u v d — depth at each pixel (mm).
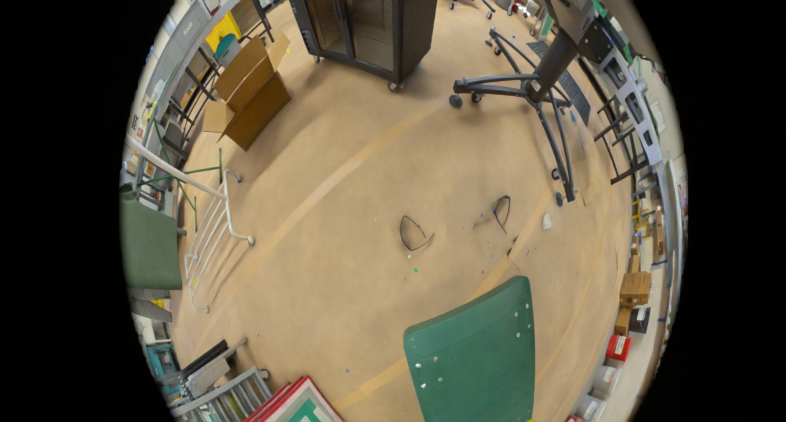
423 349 487
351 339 682
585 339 634
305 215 785
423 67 995
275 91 784
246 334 621
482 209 816
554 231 806
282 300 695
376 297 726
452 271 757
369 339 686
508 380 448
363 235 777
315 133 875
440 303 728
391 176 834
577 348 628
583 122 1065
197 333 501
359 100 923
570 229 812
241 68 632
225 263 697
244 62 624
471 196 827
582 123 1057
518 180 857
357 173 832
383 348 680
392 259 761
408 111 912
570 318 689
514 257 773
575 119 1047
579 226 820
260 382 470
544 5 322
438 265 761
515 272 758
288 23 1240
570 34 272
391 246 772
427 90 950
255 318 654
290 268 730
